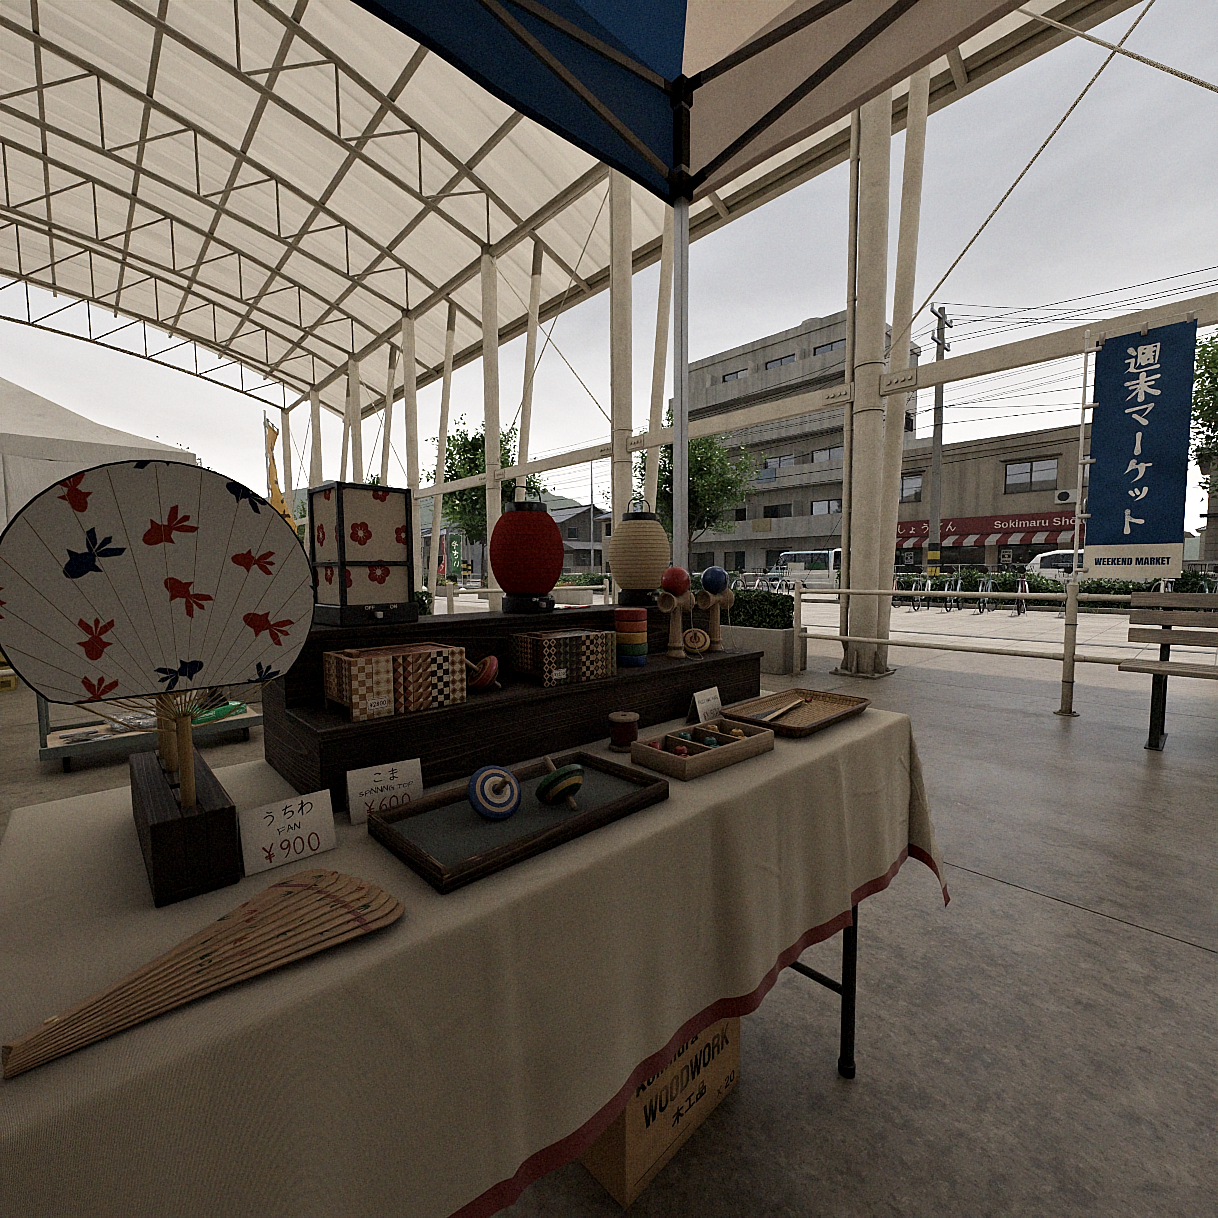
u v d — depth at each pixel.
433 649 0.777
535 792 0.649
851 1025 1.096
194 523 0.505
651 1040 0.598
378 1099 0.407
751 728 0.904
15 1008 0.367
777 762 0.823
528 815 0.634
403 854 0.542
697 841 0.654
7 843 0.592
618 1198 0.884
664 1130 0.934
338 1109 0.387
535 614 1.003
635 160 1.438
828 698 1.163
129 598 0.478
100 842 0.593
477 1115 0.456
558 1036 0.501
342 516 0.786
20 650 0.436
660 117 1.493
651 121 1.471
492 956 0.465
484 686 0.820
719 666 1.146
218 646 0.522
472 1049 0.454
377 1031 0.406
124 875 0.527
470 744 0.772
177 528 0.497
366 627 0.798
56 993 0.379
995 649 4.085
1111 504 3.624
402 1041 0.419
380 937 0.435
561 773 0.638
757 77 1.373
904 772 1.072
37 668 0.443
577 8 1.297
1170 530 3.466
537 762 0.831
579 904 0.528
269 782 0.759
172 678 0.500
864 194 4.969
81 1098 0.304
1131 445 3.547
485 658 0.853
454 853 0.549
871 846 0.959
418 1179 0.428
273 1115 0.357
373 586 0.827
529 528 1.003
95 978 0.393
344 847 0.578
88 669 0.463
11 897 0.492
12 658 0.433
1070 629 3.758
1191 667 3.073
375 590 0.830
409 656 0.716
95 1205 0.301
